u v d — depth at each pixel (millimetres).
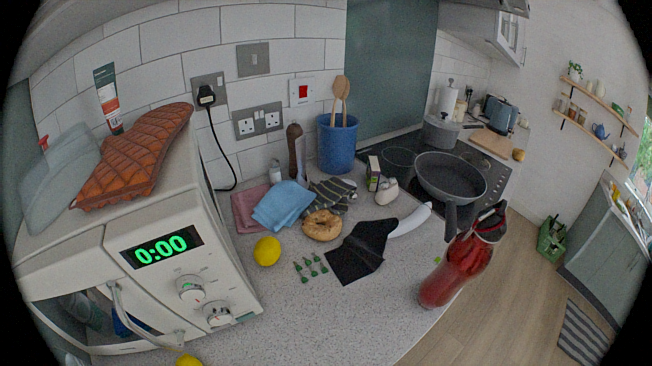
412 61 815
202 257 168
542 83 1130
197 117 446
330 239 440
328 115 664
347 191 511
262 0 386
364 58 664
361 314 309
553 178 1262
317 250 427
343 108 655
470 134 1027
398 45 721
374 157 616
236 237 439
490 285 1081
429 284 289
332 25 531
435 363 712
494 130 1101
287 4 426
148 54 293
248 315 261
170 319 171
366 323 294
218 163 540
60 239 69
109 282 100
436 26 795
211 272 183
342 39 577
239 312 250
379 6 578
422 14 705
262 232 459
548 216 1319
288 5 429
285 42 485
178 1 272
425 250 423
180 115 265
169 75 352
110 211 122
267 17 420
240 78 467
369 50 657
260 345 249
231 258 218
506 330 743
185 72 374
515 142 1016
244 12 380
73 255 68
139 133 204
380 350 249
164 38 300
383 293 343
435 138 821
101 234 101
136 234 115
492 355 632
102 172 127
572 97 874
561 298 715
